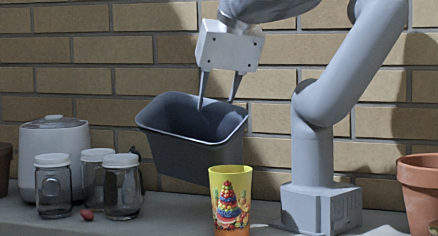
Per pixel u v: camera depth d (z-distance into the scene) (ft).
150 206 5.360
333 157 4.722
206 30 4.613
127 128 5.890
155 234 4.667
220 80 5.495
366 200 5.148
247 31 4.654
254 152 5.454
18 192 5.886
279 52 5.283
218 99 5.534
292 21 5.219
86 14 5.908
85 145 5.448
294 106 4.630
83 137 5.430
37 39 6.136
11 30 6.239
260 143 5.424
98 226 4.874
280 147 5.364
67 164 5.062
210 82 5.531
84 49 5.954
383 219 4.874
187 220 4.970
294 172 4.712
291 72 5.263
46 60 6.125
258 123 5.417
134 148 5.679
